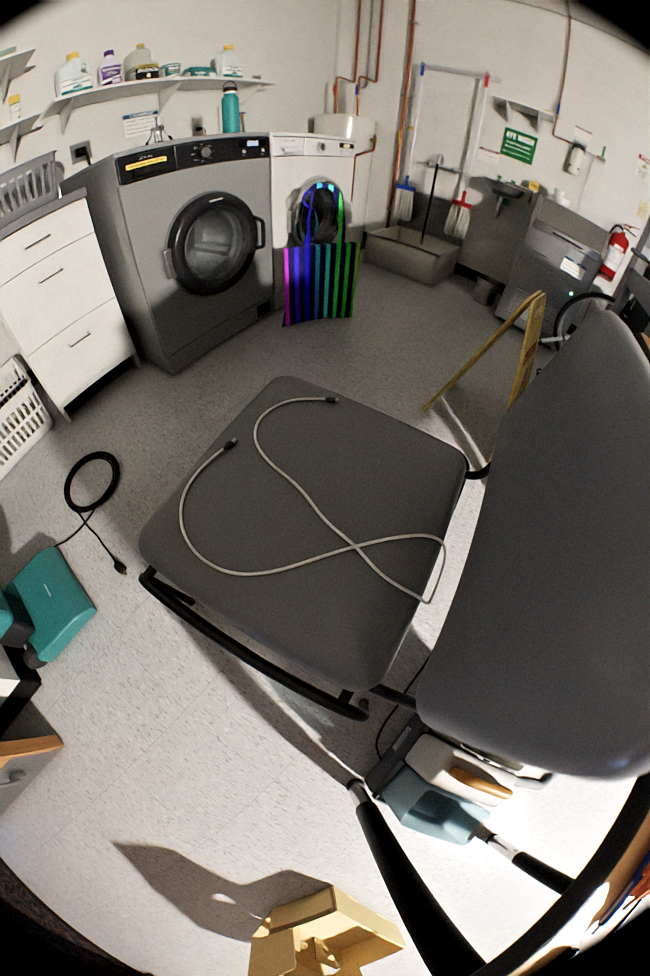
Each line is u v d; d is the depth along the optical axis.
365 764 0.588
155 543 0.441
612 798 0.328
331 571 0.425
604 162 0.653
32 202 0.489
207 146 0.652
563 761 0.074
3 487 0.968
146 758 0.554
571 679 0.104
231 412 1.185
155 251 0.837
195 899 0.269
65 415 1.112
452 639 0.249
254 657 0.407
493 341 0.909
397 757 0.527
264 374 1.306
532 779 0.491
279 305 1.577
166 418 1.167
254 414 0.579
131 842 0.372
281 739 0.627
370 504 0.481
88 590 0.799
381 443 0.545
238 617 0.395
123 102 0.587
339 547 0.444
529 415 0.323
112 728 0.586
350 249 1.225
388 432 0.562
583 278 1.126
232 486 0.491
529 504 0.243
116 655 0.707
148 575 0.464
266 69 0.843
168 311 1.055
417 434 0.567
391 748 0.581
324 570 0.426
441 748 0.433
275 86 1.009
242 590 0.411
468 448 1.131
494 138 1.059
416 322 1.603
